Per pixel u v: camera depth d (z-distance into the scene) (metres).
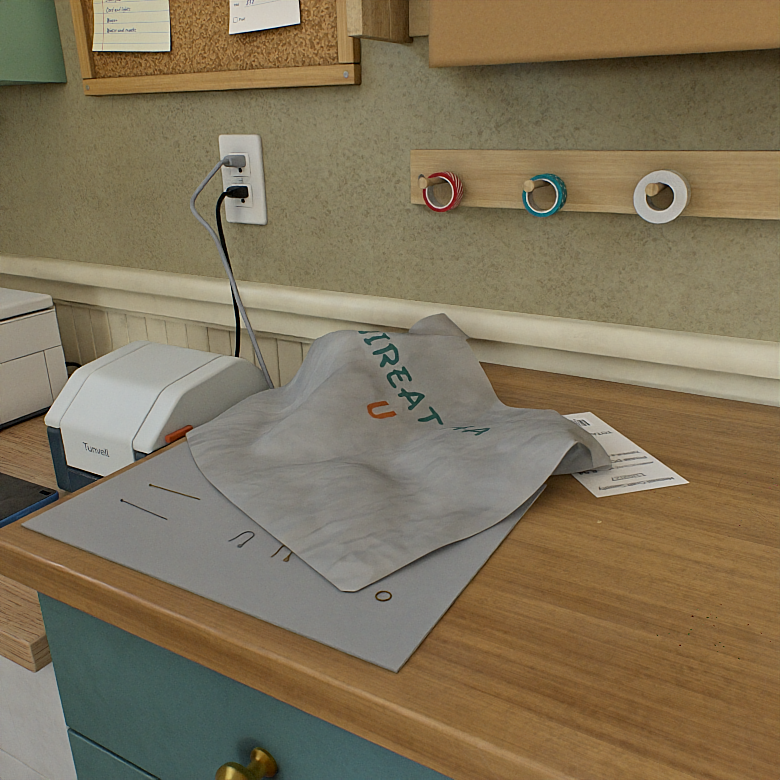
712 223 0.714
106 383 0.825
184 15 0.938
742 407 0.703
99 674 0.532
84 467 0.821
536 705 0.355
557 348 0.805
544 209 0.776
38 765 0.730
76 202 1.162
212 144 0.991
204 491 0.561
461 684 0.369
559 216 0.786
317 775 0.438
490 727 0.343
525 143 0.780
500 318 0.833
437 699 0.360
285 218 0.968
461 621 0.414
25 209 1.230
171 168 1.040
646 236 0.748
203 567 0.466
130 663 0.506
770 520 0.510
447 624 0.412
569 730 0.340
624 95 0.718
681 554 0.473
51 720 0.685
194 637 0.421
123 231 1.129
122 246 1.140
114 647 0.510
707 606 0.423
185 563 0.470
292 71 0.876
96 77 1.047
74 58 1.068
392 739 0.363
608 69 0.718
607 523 0.510
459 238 0.852
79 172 1.137
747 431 0.650
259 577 0.454
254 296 1.001
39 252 1.247
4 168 1.224
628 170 0.722
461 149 0.812
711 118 0.687
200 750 0.495
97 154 1.105
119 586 0.452
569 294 0.807
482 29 0.658
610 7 0.602
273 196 0.966
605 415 0.691
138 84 1.001
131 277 1.114
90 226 1.163
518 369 0.819
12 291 1.098
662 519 0.514
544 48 0.637
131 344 0.914
